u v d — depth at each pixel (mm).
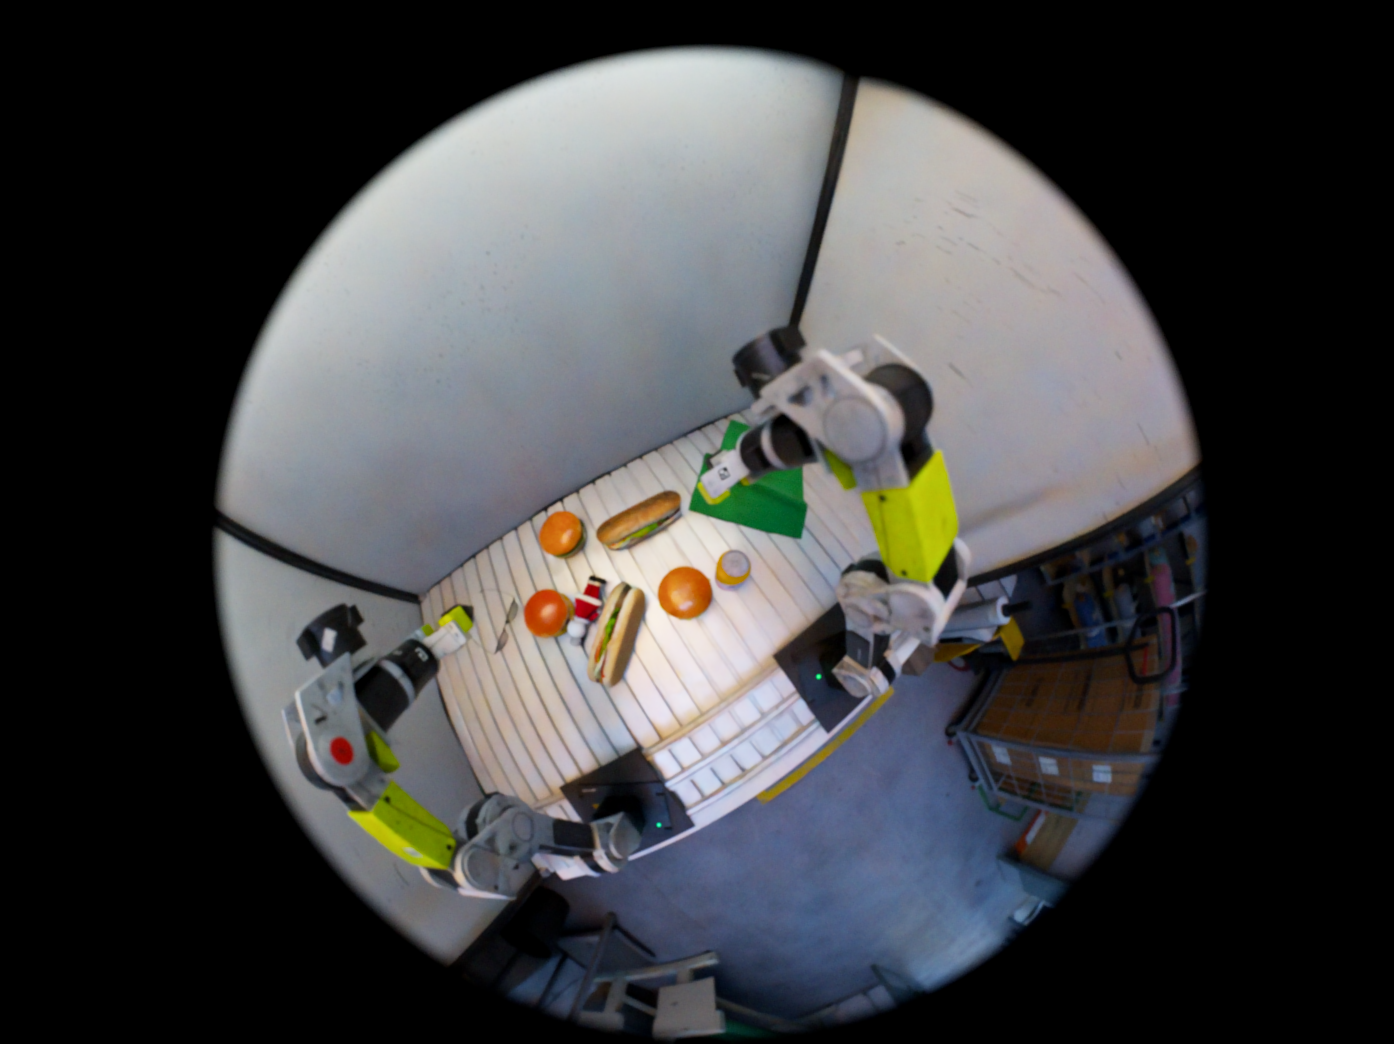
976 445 352
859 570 248
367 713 87
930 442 146
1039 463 252
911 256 239
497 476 449
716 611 536
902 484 137
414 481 316
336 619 92
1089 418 138
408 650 165
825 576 571
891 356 137
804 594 554
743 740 428
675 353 470
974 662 917
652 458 676
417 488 330
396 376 185
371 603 338
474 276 168
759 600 547
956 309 244
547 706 446
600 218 193
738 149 145
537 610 448
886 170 131
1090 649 487
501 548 568
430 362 214
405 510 336
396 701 122
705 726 451
